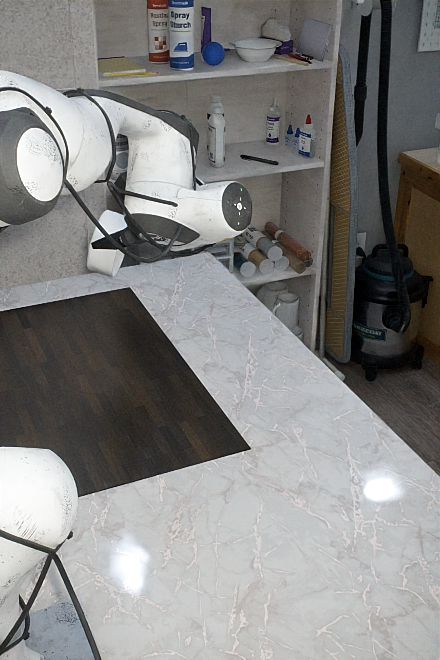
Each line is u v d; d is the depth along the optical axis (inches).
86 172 35.22
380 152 106.46
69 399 58.74
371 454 53.62
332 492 50.30
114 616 41.77
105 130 36.17
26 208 28.27
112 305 71.49
